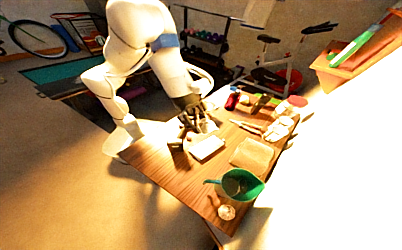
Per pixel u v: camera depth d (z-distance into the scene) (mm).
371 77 505
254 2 1585
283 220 324
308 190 331
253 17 1682
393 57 483
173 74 270
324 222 239
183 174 539
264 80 1969
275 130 620
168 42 249
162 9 220
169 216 969
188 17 2194
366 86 485
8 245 795
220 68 2342
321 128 526
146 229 908
